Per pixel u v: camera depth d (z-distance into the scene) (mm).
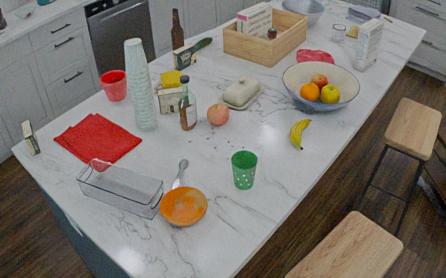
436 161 2174
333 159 1195
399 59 1679
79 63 2683
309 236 2011
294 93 1418
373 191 2230
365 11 1974
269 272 1853
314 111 1370
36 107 2533
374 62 1631
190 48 1594
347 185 2281
